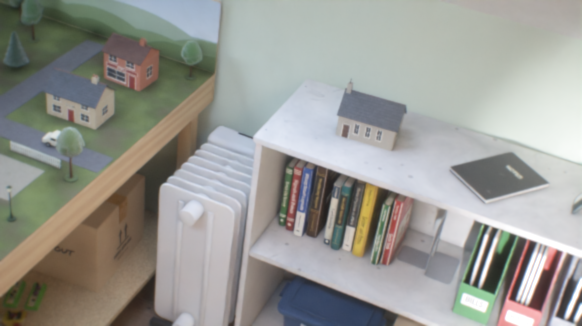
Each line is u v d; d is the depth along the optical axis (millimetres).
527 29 2255
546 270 2525
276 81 2654
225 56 2685
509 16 2231
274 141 2296
